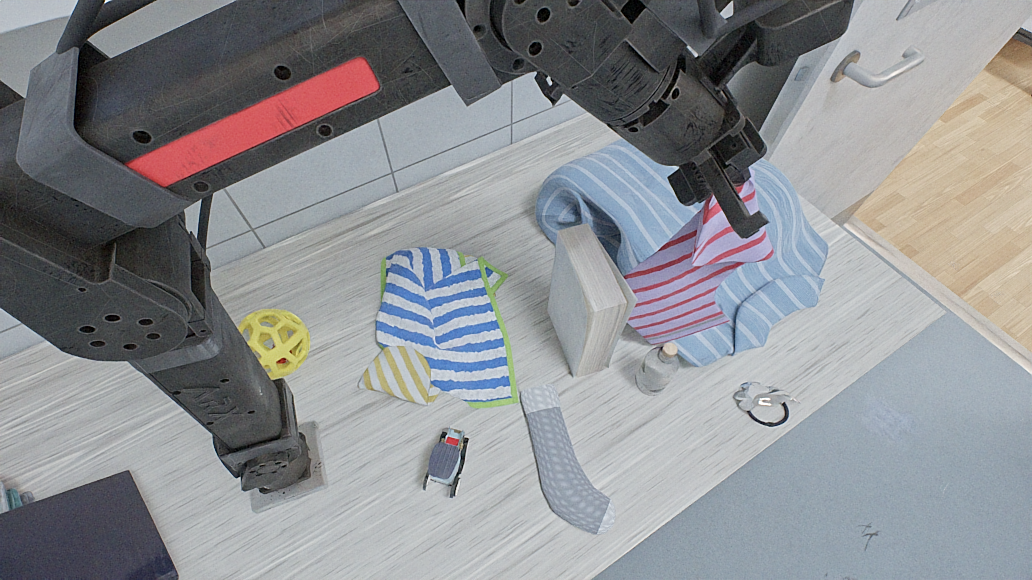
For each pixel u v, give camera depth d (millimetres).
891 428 1511
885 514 1381
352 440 597
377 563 527
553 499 550
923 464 1454
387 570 524
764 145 300
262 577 520
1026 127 2252
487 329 675
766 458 1463
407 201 745
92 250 225
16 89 415
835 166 1229
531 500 561
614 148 731
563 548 535
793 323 683
